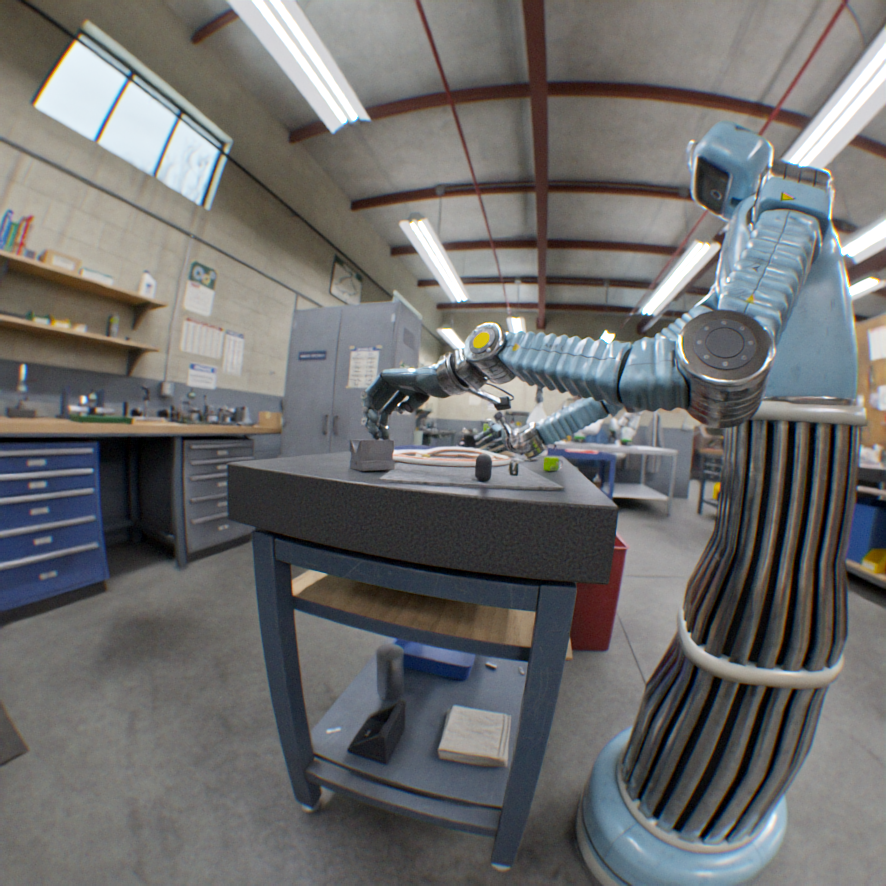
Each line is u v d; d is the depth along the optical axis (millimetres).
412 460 671
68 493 1007
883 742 435
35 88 604
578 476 660
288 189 3056
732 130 388
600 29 1604
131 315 1747
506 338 431
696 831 306
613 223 4392
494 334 437
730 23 1200
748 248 282
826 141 1103
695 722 381
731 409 266
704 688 388
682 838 315
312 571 714
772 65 1384
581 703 1000
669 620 1537
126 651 865
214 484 1944
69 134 940
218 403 2647
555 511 396
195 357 2357
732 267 442
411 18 1645
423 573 461
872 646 899
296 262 3438
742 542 411
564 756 767
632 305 7503
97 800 317
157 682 788
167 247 1913
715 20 1227
